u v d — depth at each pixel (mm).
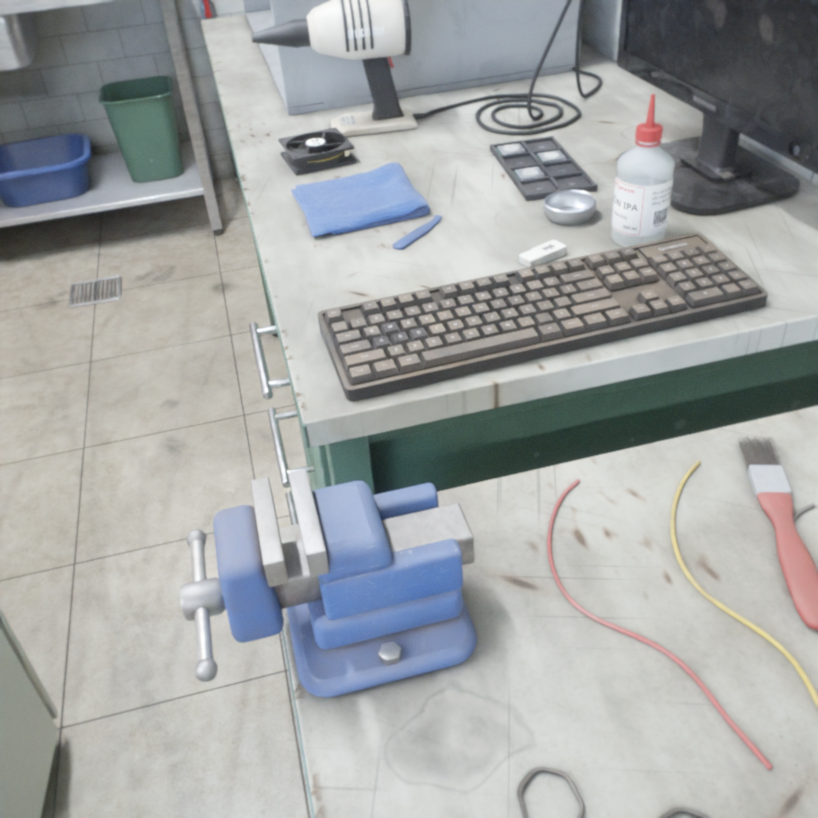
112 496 1983
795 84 909
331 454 829
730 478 678
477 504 675
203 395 2275
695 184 1087
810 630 561
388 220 1084
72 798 1408
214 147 3363
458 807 485
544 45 1470
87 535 1888
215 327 2544
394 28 1238
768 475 665
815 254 946
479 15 1414
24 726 1324
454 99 1439
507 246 1012
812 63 880
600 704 529
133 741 1481
